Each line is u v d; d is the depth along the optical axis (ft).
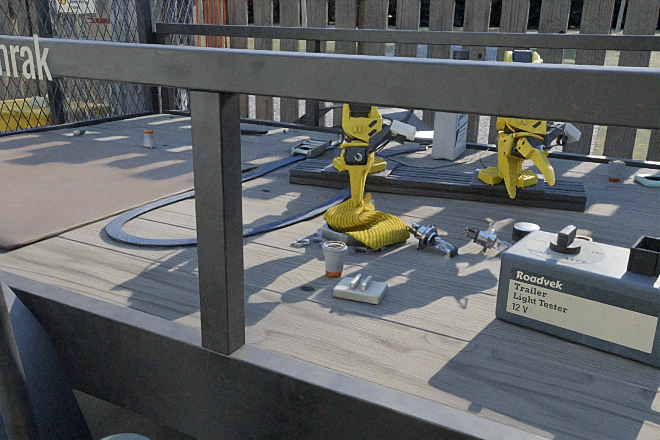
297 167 4.340
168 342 2.164
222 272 1.951
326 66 1.572
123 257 2.965
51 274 2.758
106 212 3.570
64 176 4.327
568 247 2.295
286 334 2.274
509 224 3.553
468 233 3.090
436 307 2.503
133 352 2.268
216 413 2.141
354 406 1.842
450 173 4.258
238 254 1.989
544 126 3.263
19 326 2.400
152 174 4.429
